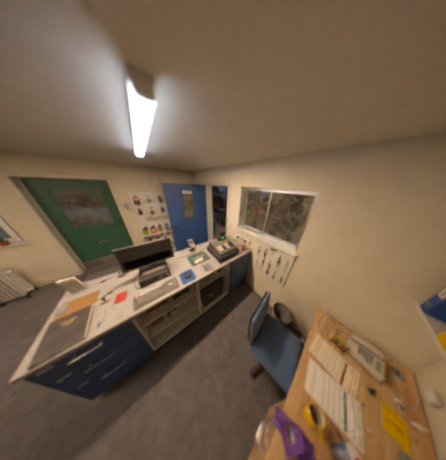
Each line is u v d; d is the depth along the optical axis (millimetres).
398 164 642
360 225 829
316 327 1021
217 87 366
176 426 880
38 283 1933
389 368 786
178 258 1567
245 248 1819
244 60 280
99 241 2415
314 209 1041
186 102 443
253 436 855
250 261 2008
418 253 659
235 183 1814
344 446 473
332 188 904
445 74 269
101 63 302
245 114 499
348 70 285
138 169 2275
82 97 434
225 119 546
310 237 1128
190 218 2734
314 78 314
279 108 447
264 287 1878
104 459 751
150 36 240
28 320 1483
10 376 1048
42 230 1773
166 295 1045
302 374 753
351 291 967
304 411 611
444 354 454
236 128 628
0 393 957
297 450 509
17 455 736
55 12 205
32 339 1310
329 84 329
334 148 828
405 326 765
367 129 548
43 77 348
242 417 930
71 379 749
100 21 218
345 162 811
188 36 238
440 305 566
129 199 2355
